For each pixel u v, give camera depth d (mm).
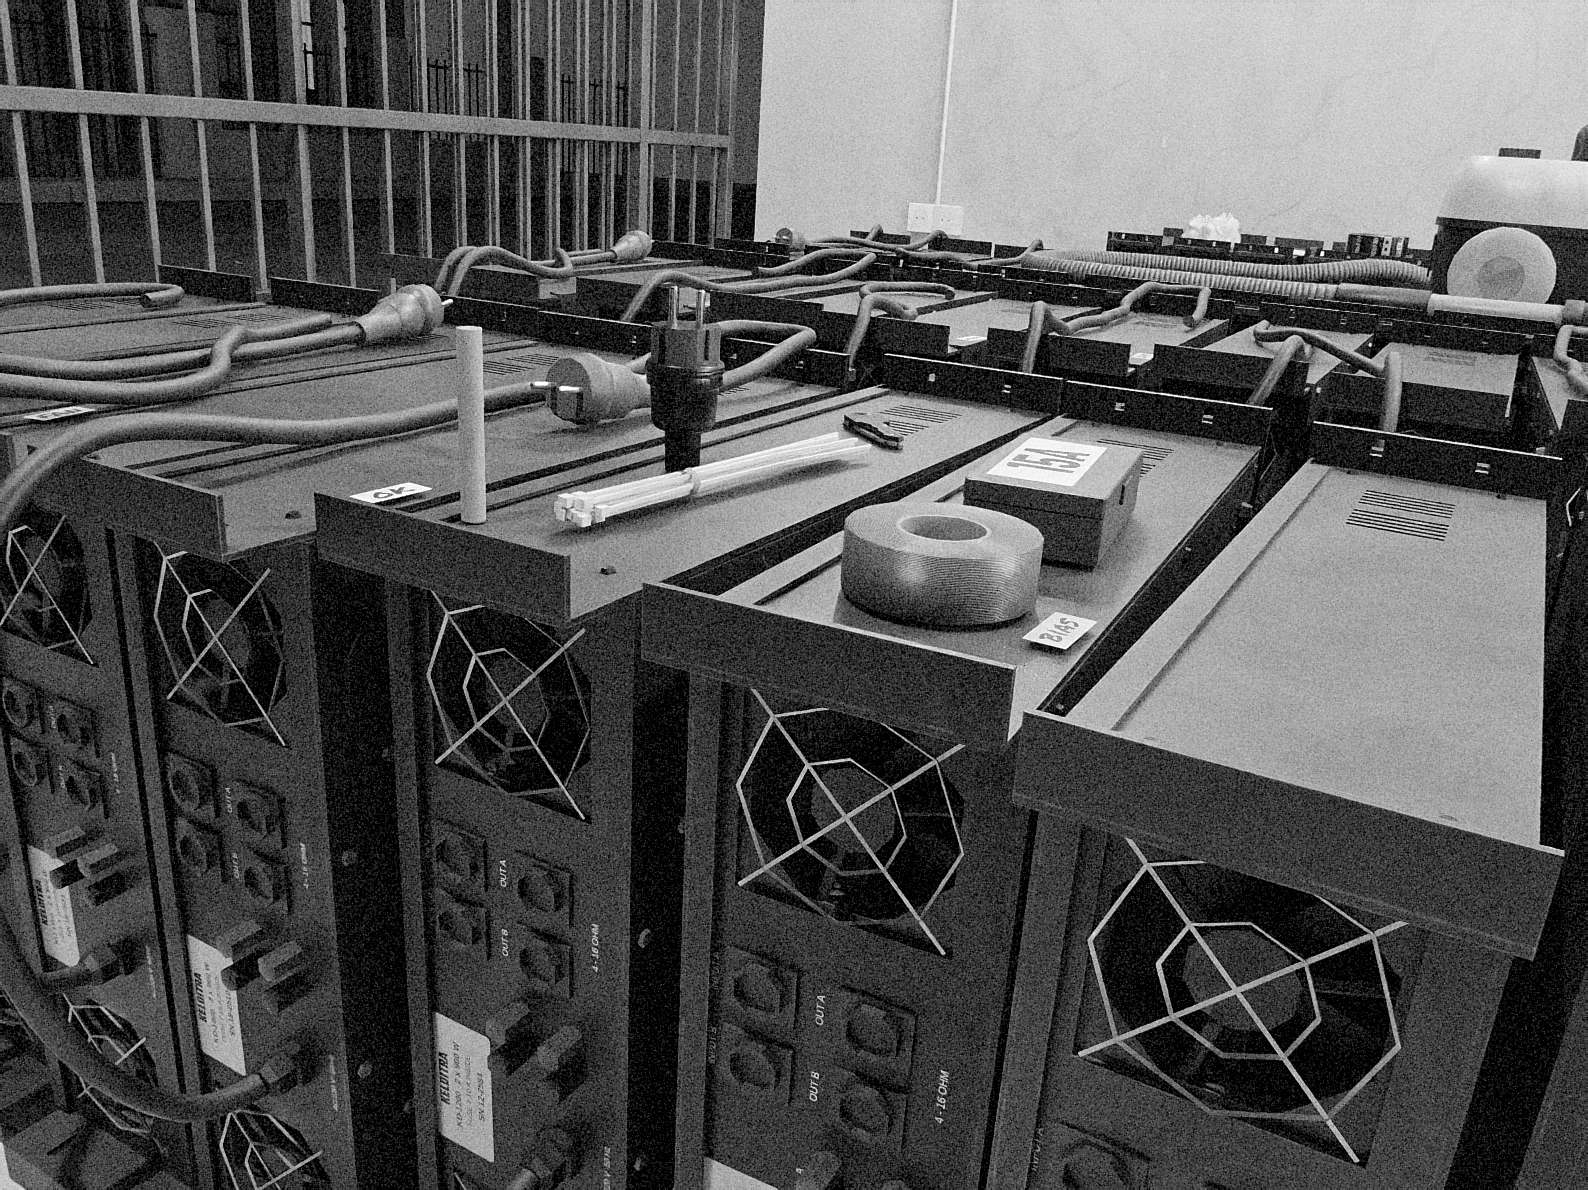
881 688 396
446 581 485
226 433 601
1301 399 1100
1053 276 1827
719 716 476
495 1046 613
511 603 470
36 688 698
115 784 683
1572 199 1611
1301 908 874
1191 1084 400
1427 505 706
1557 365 1307
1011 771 430
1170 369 1113
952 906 460
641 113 3734
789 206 4314
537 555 457
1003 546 478
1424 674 458
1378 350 1637
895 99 4036
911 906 462
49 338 969
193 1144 756
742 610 413
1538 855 288
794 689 411
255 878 626
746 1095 529
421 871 600
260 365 907
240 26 2545
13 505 516
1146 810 334
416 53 3054
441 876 600
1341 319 1606
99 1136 798
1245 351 1296
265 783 604
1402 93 3358
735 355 1028
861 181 4165
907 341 1169
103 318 1057
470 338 538
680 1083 538
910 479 705
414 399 822
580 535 560
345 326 1084
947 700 386
